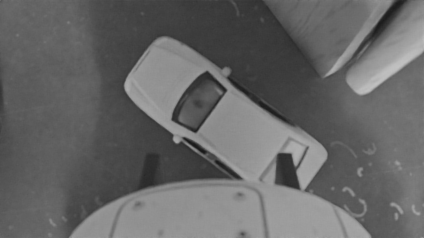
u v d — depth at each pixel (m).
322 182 0.155
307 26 0.130
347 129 0.154
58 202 0.154
